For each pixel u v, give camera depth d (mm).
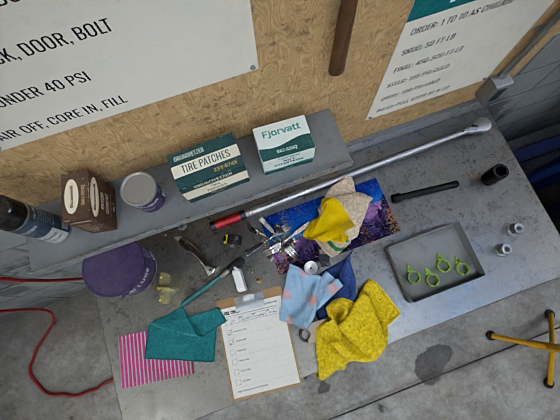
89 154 804
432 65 971
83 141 753
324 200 1307
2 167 740
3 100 579
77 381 2025
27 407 1995
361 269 1274
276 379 1182
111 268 1148
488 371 2009
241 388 1177
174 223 903
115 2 490
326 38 717
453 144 1390
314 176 943
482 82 1210
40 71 552
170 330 1214
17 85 561
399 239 1299
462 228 1261
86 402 1997
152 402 1174
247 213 1297
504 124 1919
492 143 1389
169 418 1161
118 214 923
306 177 929
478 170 1362
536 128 2285
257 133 877
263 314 1235
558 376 1998
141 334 1225
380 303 1235
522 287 1251
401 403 1974
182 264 1287
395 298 1247
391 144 1394
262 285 1264
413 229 1308
